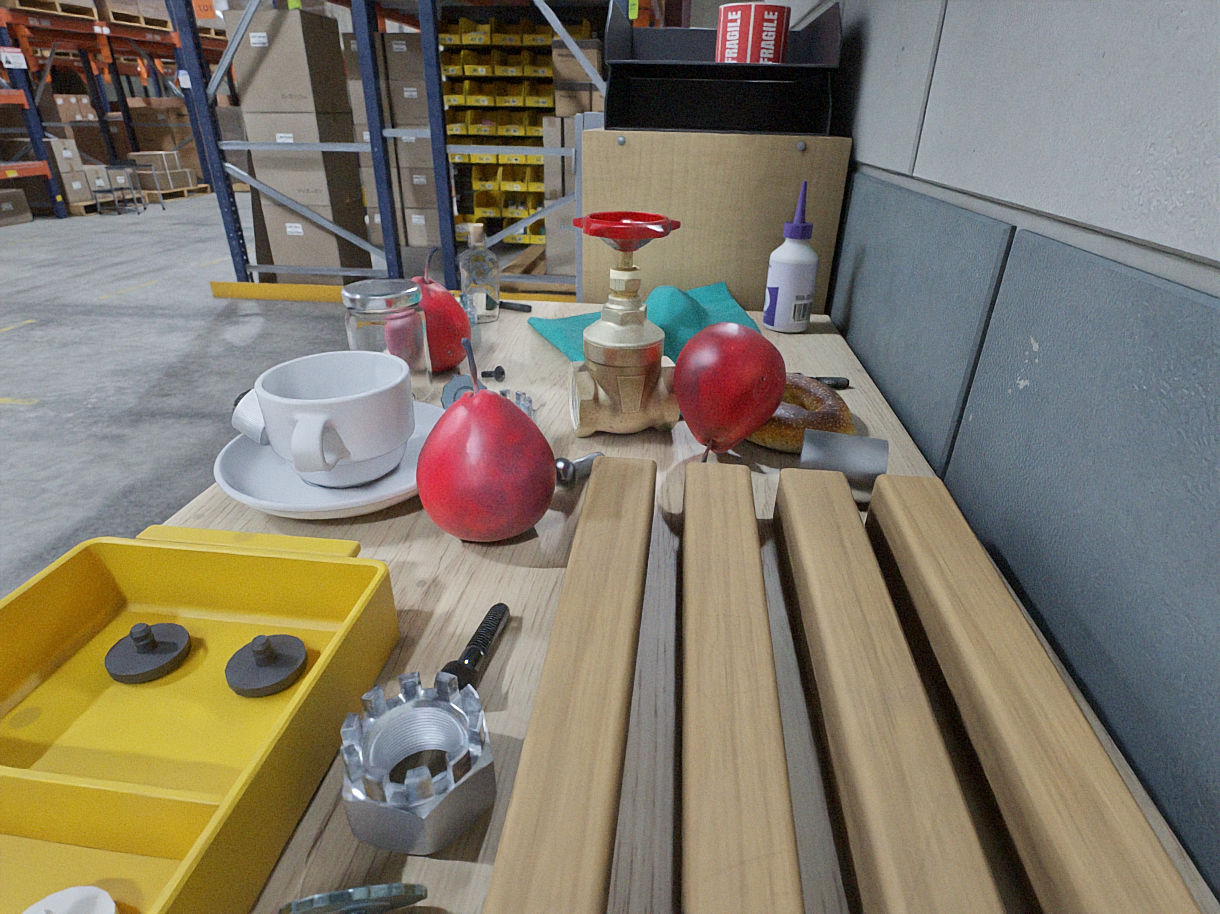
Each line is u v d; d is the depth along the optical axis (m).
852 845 0.198
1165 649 0.234
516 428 0.326
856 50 0.741
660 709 0.256
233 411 0.392
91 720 0.240
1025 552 0.332
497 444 0.318
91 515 1.893
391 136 3.743
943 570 0.283
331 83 3.977
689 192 0.752
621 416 0.451
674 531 0.366
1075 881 0.171
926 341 0.482
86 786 0.182
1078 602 0.286
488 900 0.165
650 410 0.456
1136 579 0.251
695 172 0.742
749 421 0.411
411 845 0.201
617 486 0.339
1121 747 0.252
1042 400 0.325
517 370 0.587
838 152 0.718
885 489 0.343
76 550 0.273
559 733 0.208
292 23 3.621
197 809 0.181
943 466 0.444
